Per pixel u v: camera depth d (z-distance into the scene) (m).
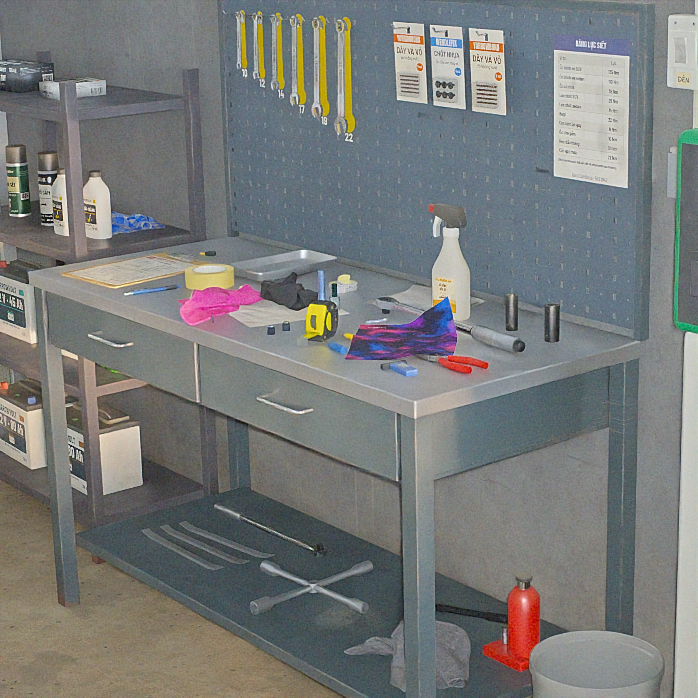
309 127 4.252
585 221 3.552
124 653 4.206
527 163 3.658
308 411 3.408
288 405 3.480
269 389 3.525
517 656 3.627
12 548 4.895
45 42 5.377
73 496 4.953
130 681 4.057
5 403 5.264
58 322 4.219
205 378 3.717
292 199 4.366
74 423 4.960
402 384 3.236
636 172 3.408
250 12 4.362
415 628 3.269
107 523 4.799
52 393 4.328
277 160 4.387
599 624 3.836
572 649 3.421
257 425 3.586
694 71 3.263
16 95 4.847
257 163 4.461
